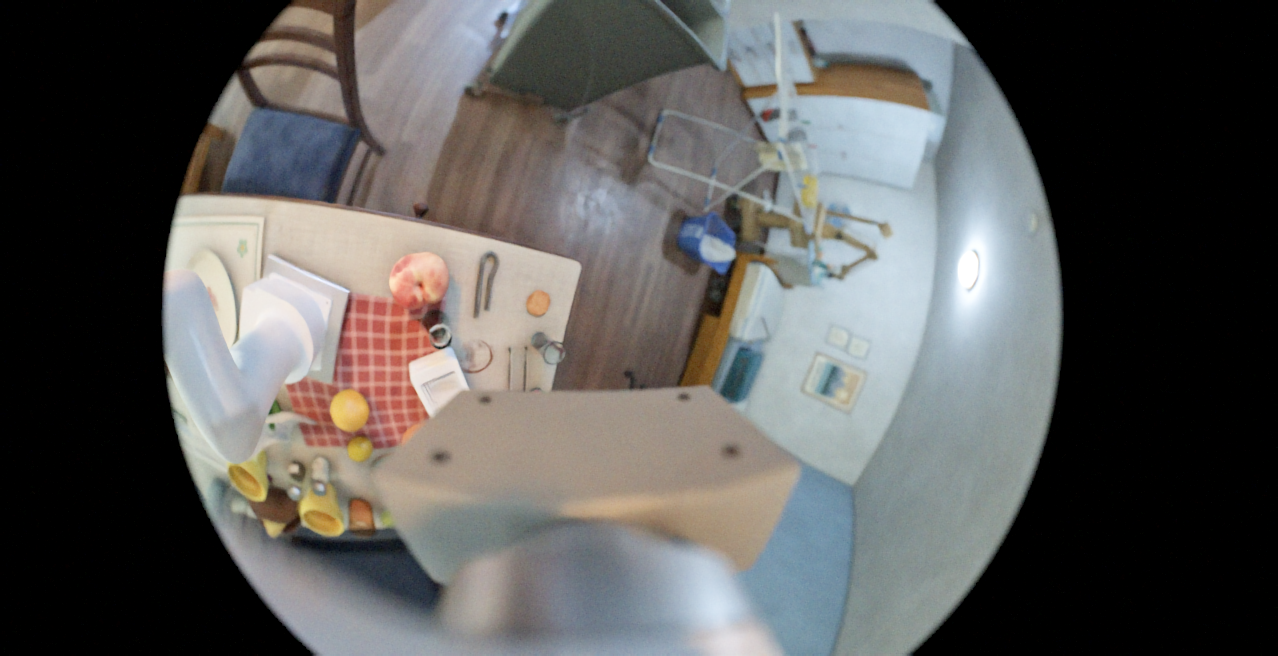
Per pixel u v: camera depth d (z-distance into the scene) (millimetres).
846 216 1639
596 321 1650
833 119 1551
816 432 2472
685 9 411
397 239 313
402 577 496
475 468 64
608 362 1844
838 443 2228
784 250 3019
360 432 323
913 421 1243
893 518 781
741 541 63
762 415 3045
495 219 1055
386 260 310
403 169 717
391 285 284
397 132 636
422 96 632
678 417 102
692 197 1907
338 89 362
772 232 3147
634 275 1746
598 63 568
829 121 1613
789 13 624
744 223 2246
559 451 78
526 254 474
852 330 2313
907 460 1047
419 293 308
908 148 1131
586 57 547
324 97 333
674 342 2358
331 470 273
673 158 1641
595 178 1314
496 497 54
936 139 769
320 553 303
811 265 2018
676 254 1981
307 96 266
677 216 1854
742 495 59
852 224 2309
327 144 276
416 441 70
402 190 747
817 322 2657
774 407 2943
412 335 371
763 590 871
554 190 1191
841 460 2143
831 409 2386
